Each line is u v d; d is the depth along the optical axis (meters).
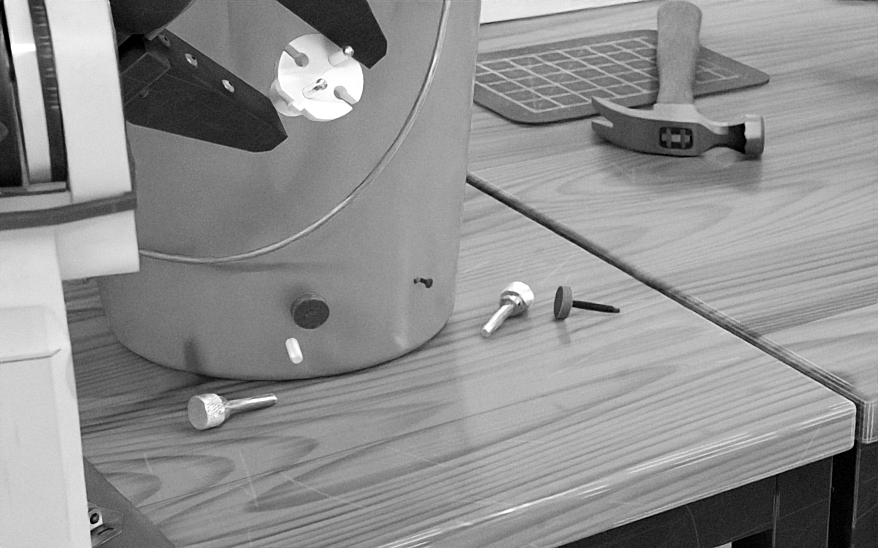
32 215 0.501
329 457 1.002
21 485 0.533
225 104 0.856
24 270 0.509
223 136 0.868
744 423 1.061
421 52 1.022
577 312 1.181
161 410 1.039
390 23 0.998
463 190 1.121
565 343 1.140
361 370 1.094
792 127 1.516
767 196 1.377
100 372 1.074
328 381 1.079
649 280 1.237
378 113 1.017
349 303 1.062
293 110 0.860
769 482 1.087
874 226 1.336
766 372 1.120
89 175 0.509
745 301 1.209
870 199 1.383
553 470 1.002
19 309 0.507
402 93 1.023
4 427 0.515
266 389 1.067
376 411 1.050
